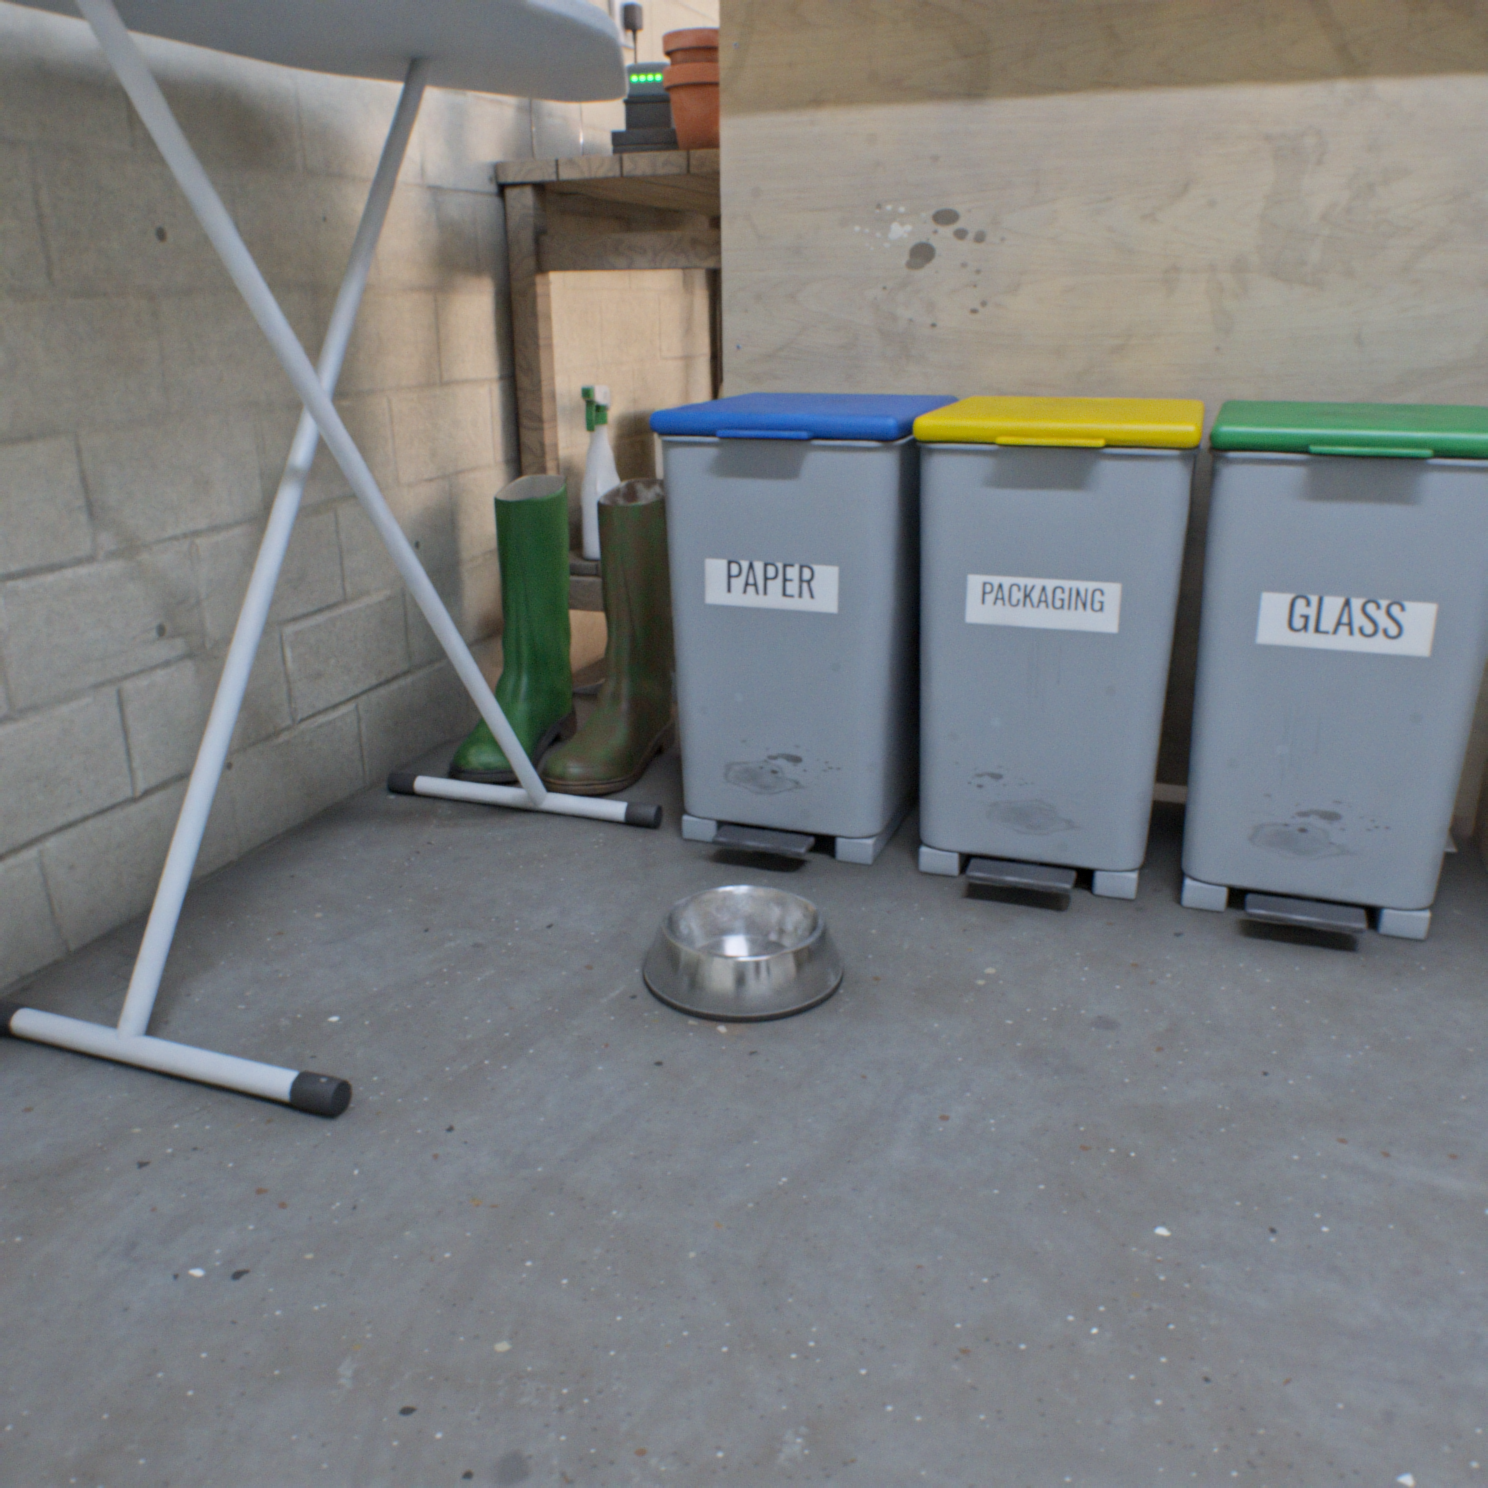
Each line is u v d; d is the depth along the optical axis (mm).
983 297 1533
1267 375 1453
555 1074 1070
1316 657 1217
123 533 1276
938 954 1260
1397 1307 808
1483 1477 688
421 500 1752
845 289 1586
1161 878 1418
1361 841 1258
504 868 1464
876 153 1525
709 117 1734
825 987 1179
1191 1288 828
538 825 1583
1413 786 1223
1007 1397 747
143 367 1277
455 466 1820
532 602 1789
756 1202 915
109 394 1242
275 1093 1025
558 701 1865
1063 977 1214
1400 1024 1126
